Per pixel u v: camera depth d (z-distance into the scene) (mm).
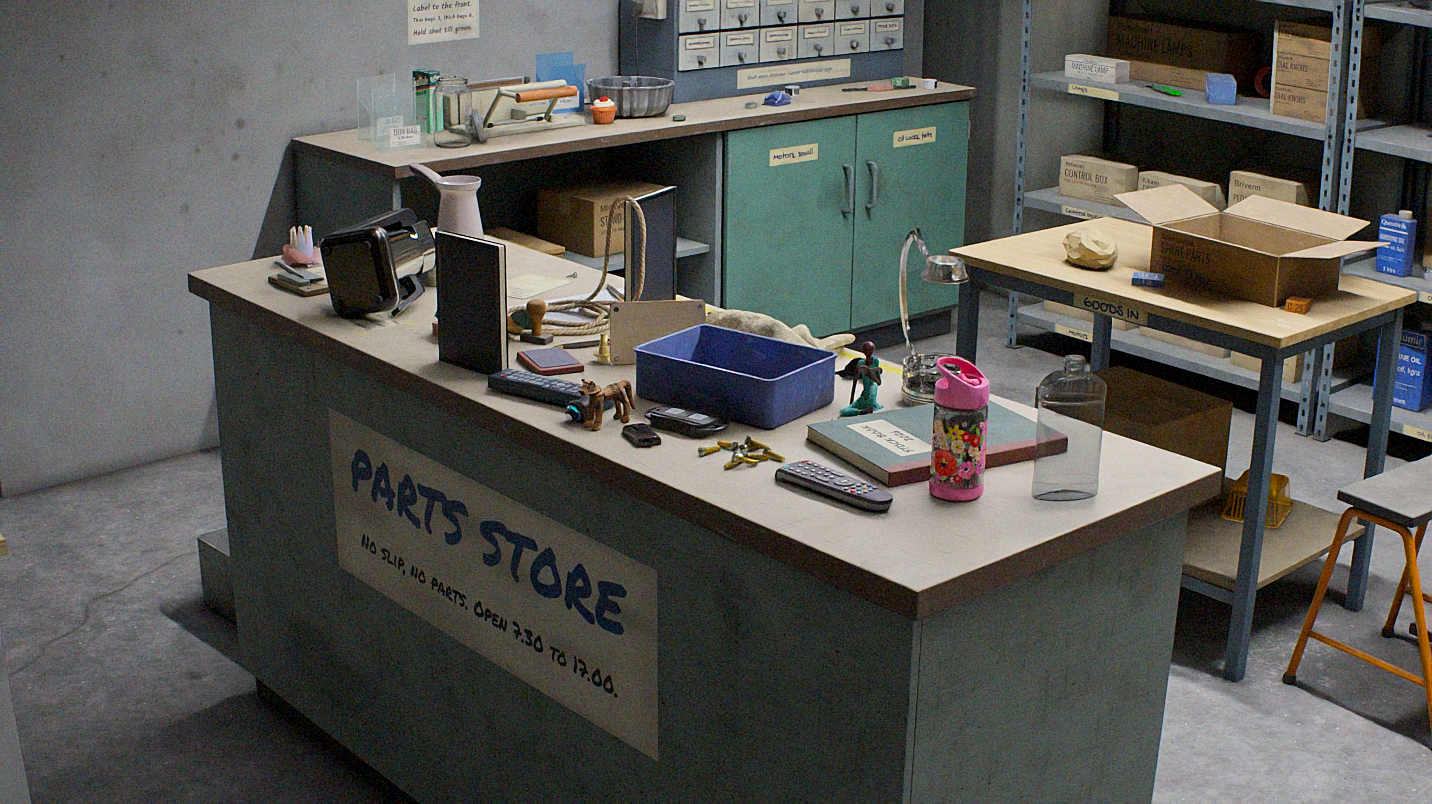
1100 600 2375
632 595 2535
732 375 2587
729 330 2787
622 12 5658
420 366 2843
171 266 4872
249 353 3321
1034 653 2302
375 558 3098
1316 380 5269
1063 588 2308
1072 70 5823
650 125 5196
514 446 2686
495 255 2726
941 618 2150
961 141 6042
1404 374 5126
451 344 2842
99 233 4698
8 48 4381
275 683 3551
